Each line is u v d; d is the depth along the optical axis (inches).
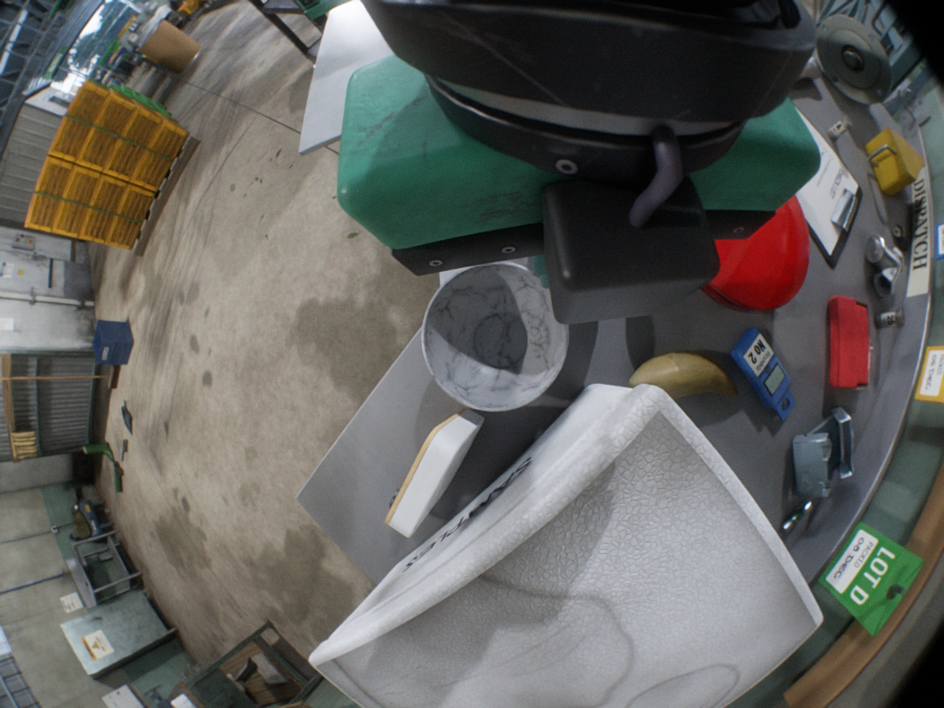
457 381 12.54
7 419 41.45
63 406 70.07
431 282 51.09
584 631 5.45
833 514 7.07
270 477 61.08
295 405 58.71
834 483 7.97
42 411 59.98
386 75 2.20
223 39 84.31
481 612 6.16
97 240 64.58
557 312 2.86
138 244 79.31
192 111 81.80
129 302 86.55
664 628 4.87
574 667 5.43
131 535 94.70
